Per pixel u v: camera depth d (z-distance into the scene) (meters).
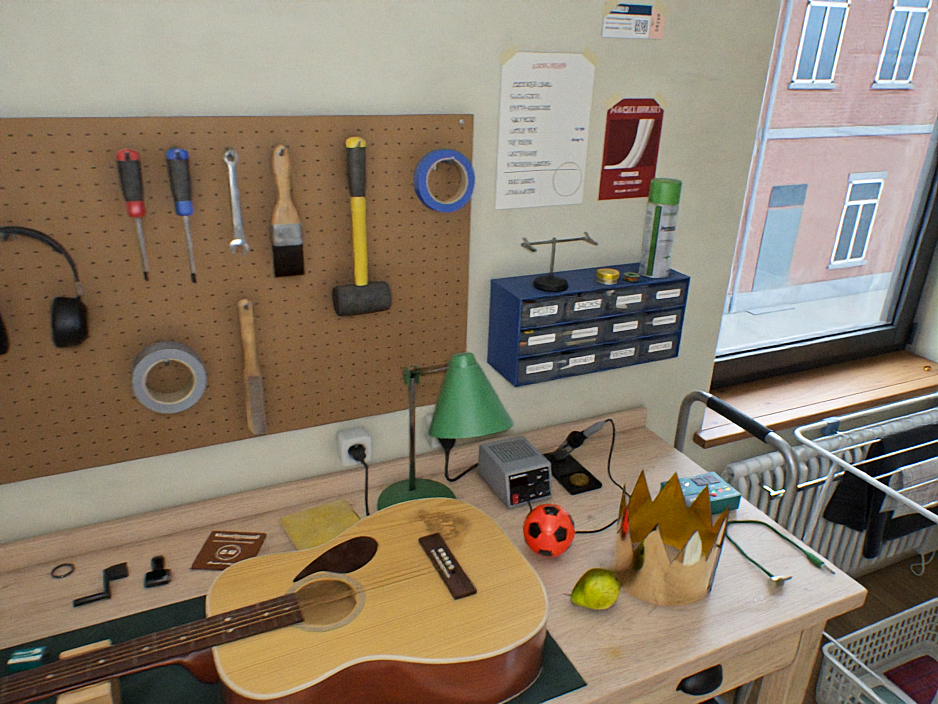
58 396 1.231
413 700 1.045
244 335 1.289
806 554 1.417
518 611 1.104
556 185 1.518
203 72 1.162
